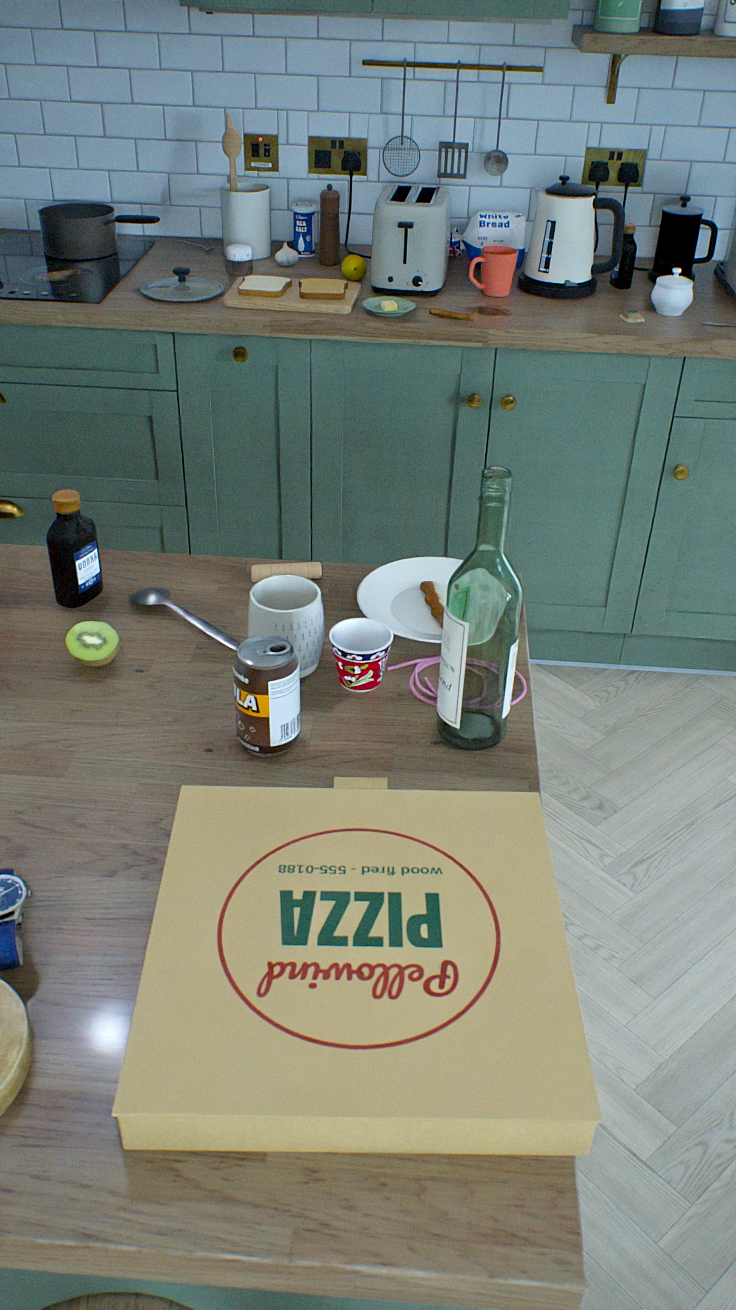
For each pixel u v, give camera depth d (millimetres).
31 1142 755
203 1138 744
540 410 2398
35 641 1264
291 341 2341
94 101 2645
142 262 2606
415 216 2335
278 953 839
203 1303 1283
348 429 2455
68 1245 700
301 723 1150
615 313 2369
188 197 2755
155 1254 698
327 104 2612
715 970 2031
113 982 868
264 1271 700
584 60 2523
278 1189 732
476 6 2193
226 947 842
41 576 1386
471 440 2441
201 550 2651
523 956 843
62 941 901
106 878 960
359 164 2666
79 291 2380
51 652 1246
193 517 2601
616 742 2585
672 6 2286
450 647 1062
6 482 2583
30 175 2752
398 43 2530
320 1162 748
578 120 2595
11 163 2739
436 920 871
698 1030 1920
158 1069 753
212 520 2602
